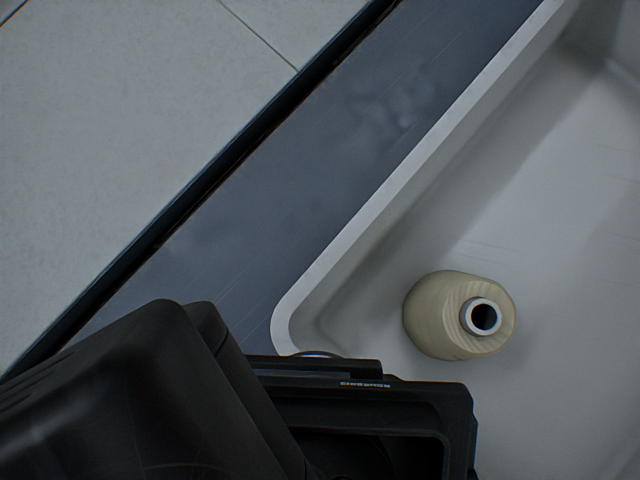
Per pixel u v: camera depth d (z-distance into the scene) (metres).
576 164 0.425
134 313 0.076
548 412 0.398
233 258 0.430
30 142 0.432
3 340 0.408
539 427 0.396
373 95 0.446
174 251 0.433
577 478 0.389
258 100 0.428
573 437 0.394
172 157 0.424
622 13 0.392
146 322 0.067
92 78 0.438
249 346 0.419
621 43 0.413
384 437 0.177
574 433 0.394
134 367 0.055
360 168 0.437
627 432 0.393
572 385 0.400
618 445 0.392
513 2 0.453
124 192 0.422
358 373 0.192
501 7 0.453
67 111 0.434
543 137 0.430
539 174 0.425
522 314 0.409
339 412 0.166
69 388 0.051
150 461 0.053
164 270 0.431
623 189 0.420
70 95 0.436
